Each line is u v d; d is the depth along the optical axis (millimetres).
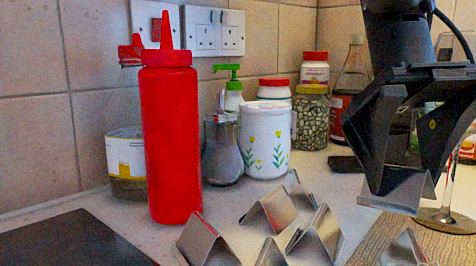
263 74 769
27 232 406
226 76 690
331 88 884
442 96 323
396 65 301
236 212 467
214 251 377
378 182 342
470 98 301
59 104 477
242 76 725
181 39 600
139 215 459
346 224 434
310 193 525
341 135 774
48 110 468
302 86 723
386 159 610
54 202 493
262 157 562
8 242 385
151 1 539
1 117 432
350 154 719
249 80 740
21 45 434
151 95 390
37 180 474
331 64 872
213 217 453
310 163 664
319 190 538
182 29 598
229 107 636
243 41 694
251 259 331
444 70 290
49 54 458
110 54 516
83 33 484
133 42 394
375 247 379
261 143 557
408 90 327
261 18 732
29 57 442
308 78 802
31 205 474
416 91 312
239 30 681
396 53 322
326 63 807
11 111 438
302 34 845
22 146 454
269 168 568
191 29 600
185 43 600
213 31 635
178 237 406
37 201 479
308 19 852
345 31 830
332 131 793
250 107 603
